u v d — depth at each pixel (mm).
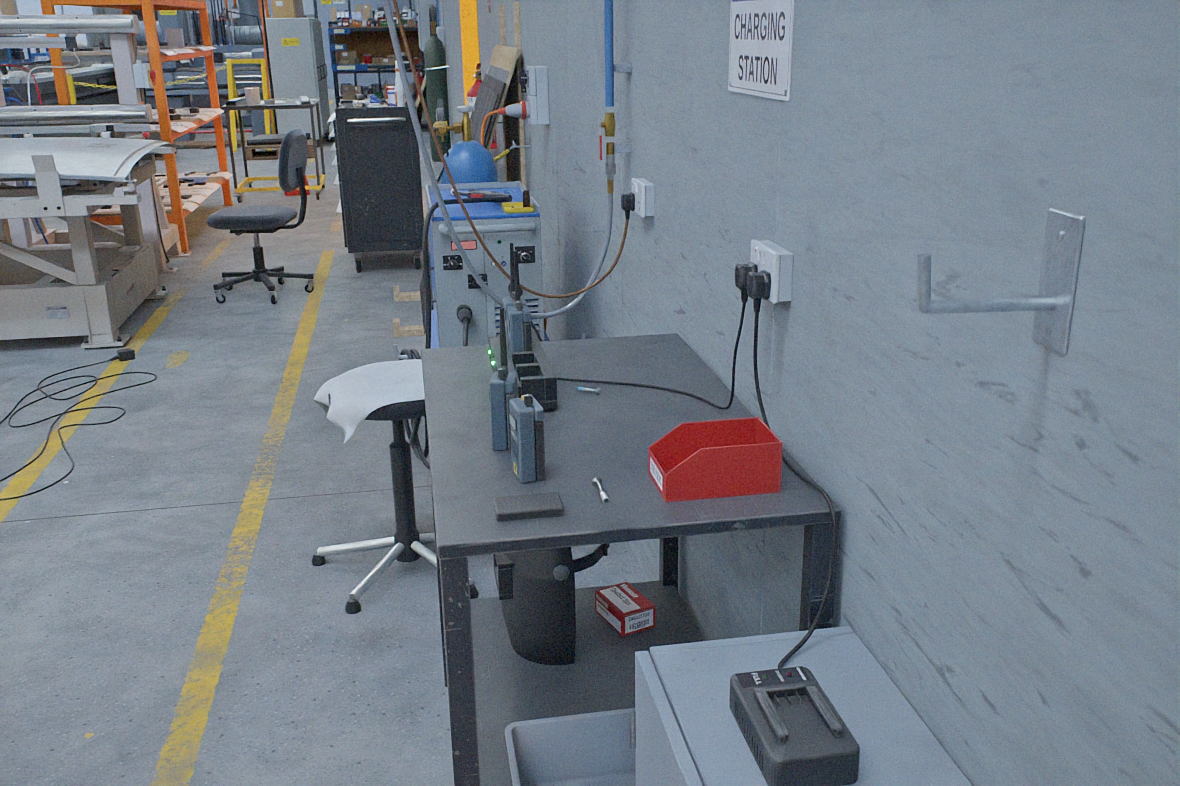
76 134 6378
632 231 2725
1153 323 832
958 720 1189
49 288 4940
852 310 1393
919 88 1176
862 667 1376
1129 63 840
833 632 1455
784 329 1654
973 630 1141
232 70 13259
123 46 6183
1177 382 811
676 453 1568
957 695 1187
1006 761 1095
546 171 4291
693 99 2076
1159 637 852
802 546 1643
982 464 1098
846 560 1473
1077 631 958
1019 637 1053
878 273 1309
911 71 1191
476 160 3756
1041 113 957
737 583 2007
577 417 1802
